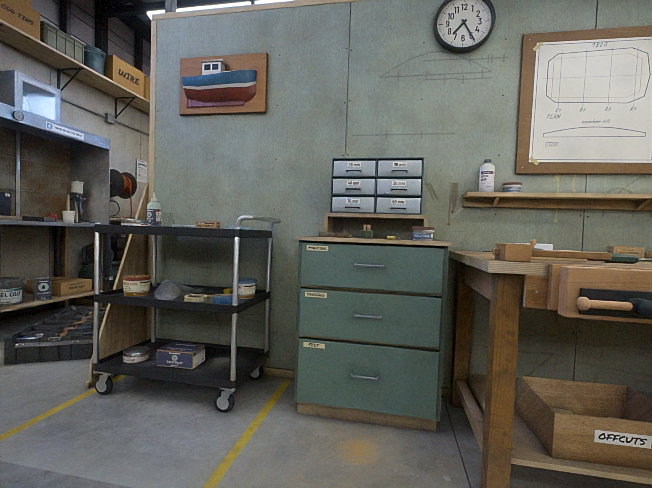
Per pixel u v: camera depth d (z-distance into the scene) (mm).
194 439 1403
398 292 1496
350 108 1913
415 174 1678
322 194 1958
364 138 1903
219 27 2049
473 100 1790
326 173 1950
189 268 2132
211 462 1268
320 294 1544
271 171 2012
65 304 3548
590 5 1676
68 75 3548
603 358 1709
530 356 1773
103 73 3656
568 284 908
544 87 1711
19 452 1285
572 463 1085
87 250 3856
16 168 2936
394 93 1866
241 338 2079
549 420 1133
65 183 3402
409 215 1688
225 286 2089
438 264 1443
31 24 2893
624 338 1689
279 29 1979
